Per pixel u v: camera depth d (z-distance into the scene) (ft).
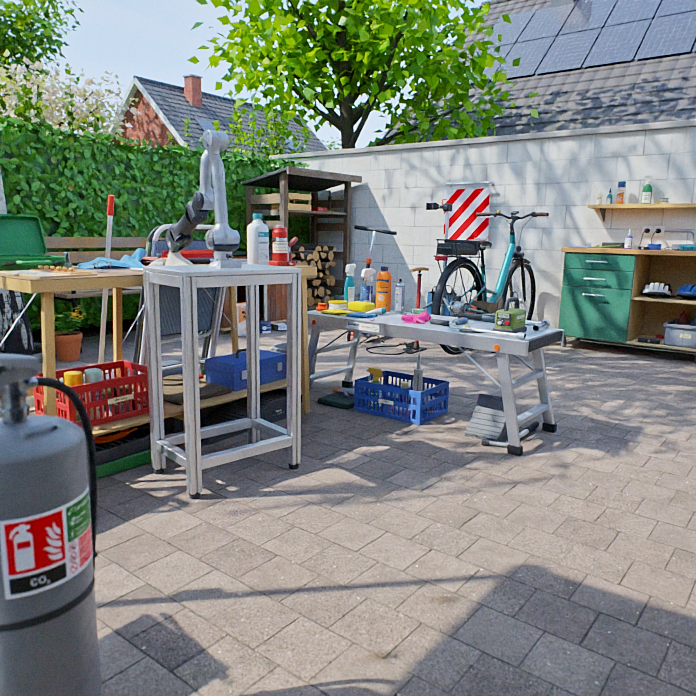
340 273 23.609
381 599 5.162
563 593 5.300
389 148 21.337
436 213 20.674
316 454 8.487
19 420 3.138
